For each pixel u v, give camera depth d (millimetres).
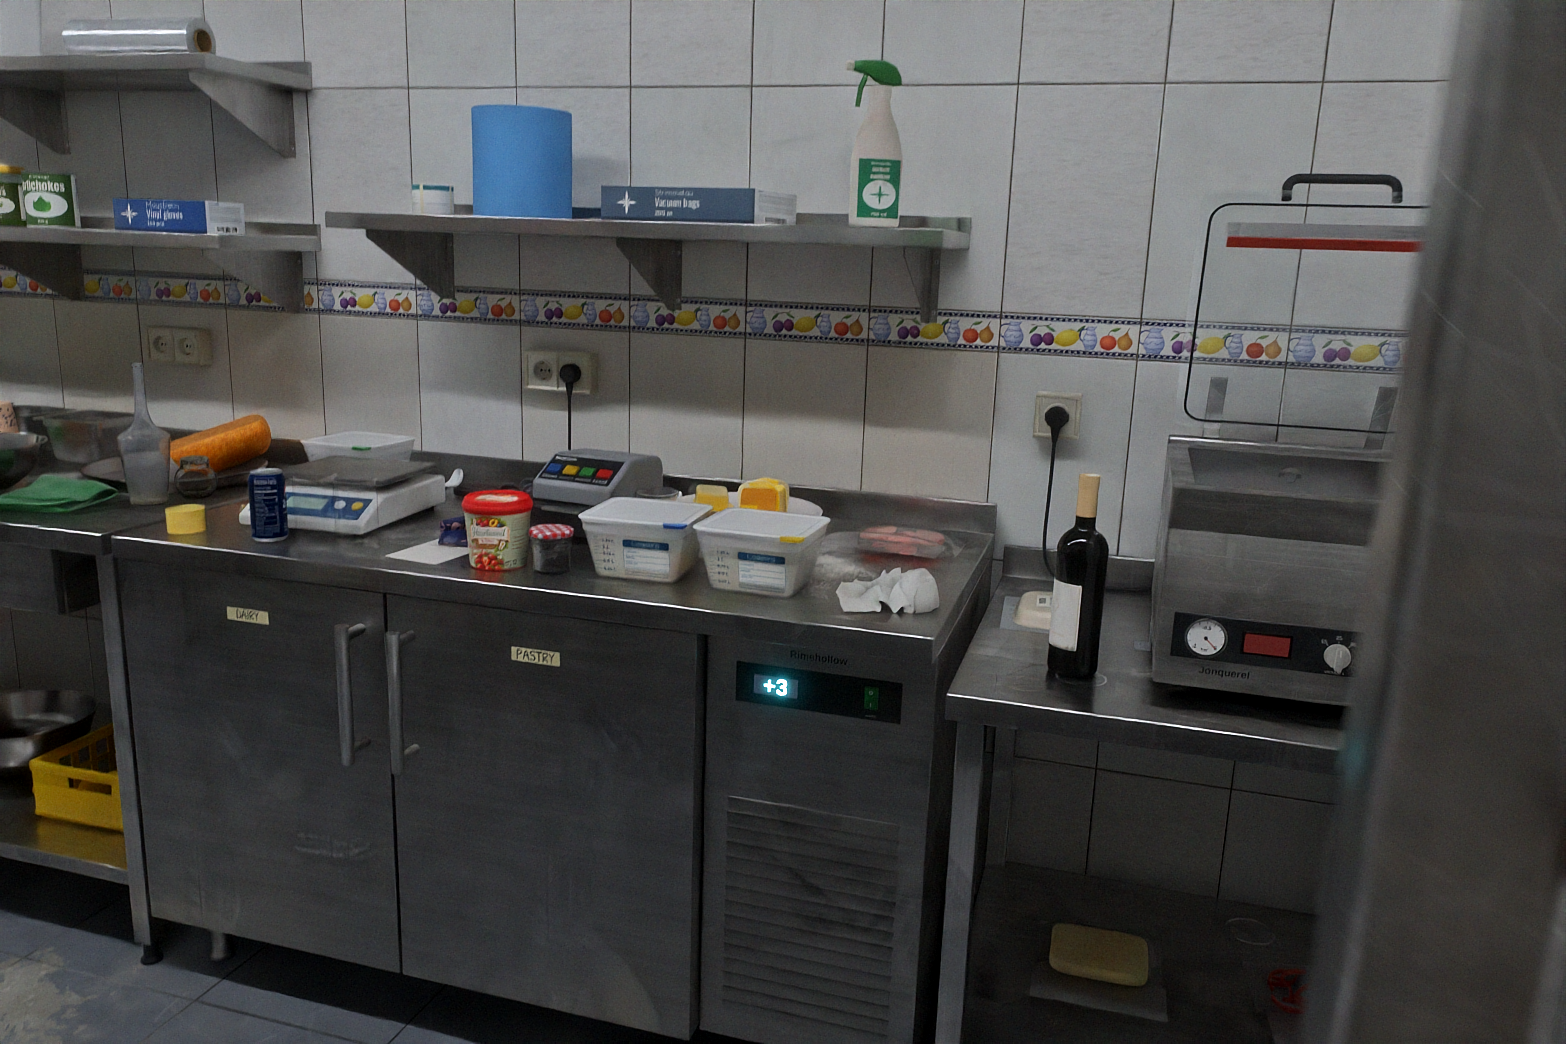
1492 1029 148
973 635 2118
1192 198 2099
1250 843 2308
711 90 2311
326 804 2057
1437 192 144
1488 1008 148
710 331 2414
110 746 2626
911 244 1952
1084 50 2101
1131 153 2114
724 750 1847
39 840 2370
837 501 2378
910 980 1835
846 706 1768
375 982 2279
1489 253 132
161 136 2703
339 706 1929
